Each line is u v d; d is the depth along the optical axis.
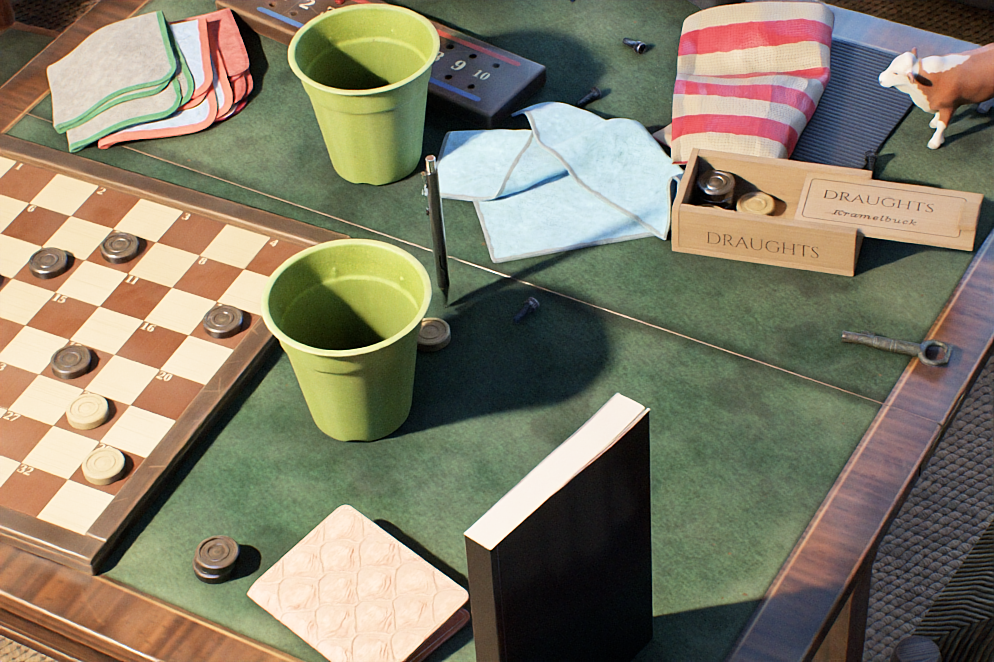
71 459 1.695
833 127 1.933
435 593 1.570
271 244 1.853
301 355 1.634
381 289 1.708
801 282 1.804
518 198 1.890
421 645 1.547
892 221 1.790
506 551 1.360
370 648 1.550
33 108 2.014
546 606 1.427
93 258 1.852
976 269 1.804
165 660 1.571
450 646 1.566
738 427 1.696
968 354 1.738
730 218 1.800
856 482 1.652
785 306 1.785
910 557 2.548
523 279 1.823
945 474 2.633
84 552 1.622
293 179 1.926
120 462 1.678
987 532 1.988
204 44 2.020
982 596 1.918
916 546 2.559
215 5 2.110
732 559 1.607
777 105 1.906
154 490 1.671
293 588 1.591
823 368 1.735
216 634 1.584
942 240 1.771
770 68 1.978
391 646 1.548
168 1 2.118
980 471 2.633
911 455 1.667
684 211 1.808
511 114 1.966
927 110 1.900
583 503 1.405
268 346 1.770
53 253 1.847
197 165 1.946
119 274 1.837
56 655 1.713
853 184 1.823
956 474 2.632
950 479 2.627
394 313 1.712
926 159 1.901
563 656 1.473
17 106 2.018
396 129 1.869
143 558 1.637
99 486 1.674
